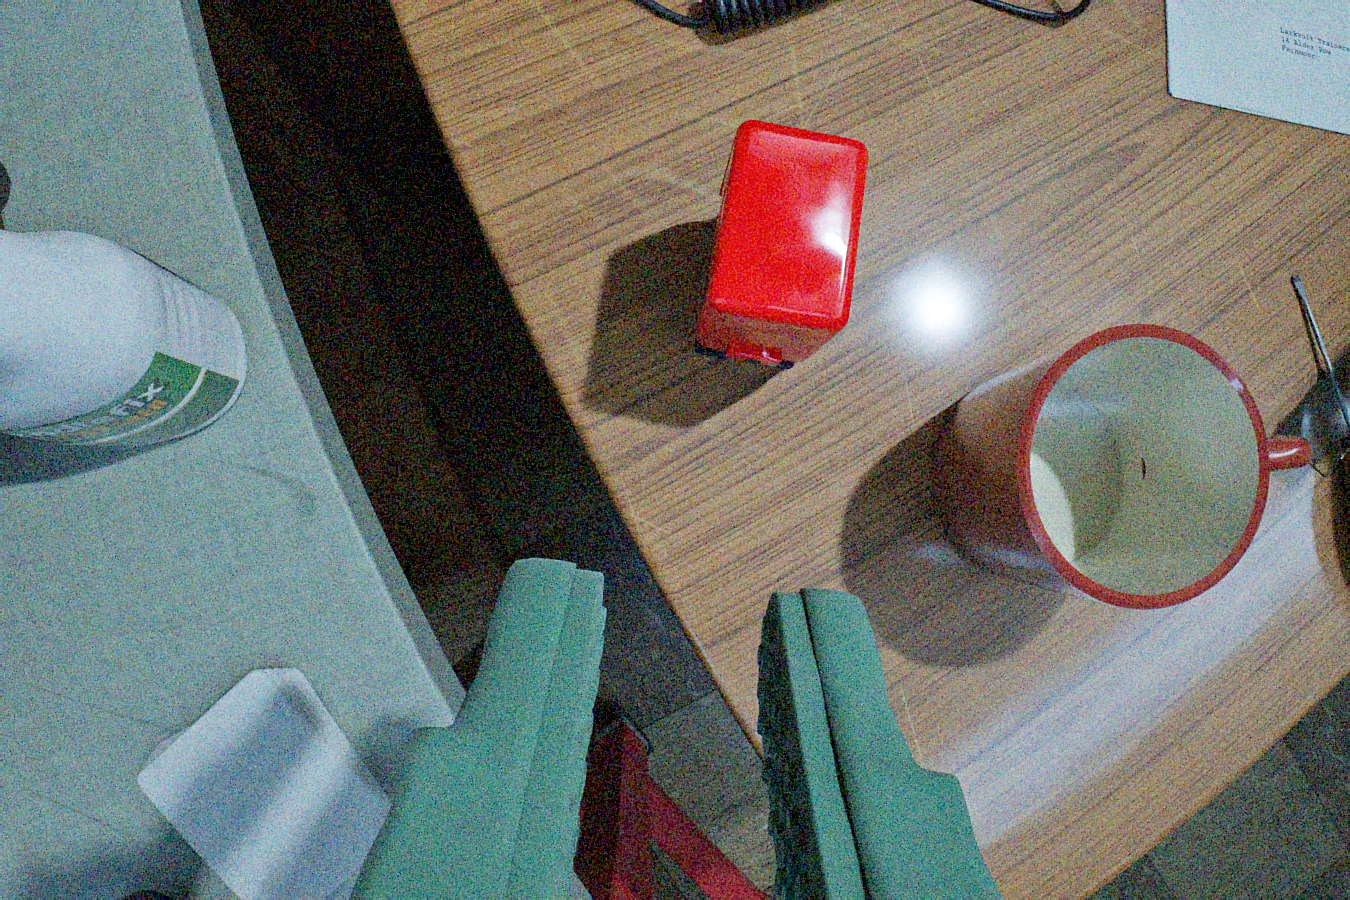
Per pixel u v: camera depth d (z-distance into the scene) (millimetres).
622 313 328
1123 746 294
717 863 653
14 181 281
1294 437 277
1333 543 342
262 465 268
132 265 214
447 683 265
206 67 334
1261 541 337
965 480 285
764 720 95
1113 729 297
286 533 261
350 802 217
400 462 737
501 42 360
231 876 194
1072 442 335
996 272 364
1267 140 417
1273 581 331
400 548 706
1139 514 310
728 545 302
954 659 299
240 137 851
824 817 66
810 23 392
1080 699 300
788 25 390
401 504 722
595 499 952
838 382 334
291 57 736
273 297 301
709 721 874
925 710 289
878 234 360
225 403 263
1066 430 337
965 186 376
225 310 274
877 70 390
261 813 208
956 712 291
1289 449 272
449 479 741
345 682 246
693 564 297
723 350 319
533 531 923
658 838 653
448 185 1059
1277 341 376
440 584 701
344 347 765
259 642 244
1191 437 292
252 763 214
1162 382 295
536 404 980
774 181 260
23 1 309
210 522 256
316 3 752
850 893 57
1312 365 374
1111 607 317
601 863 446
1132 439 327
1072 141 395
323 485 271
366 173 920
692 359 326
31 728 204
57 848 186
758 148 264
